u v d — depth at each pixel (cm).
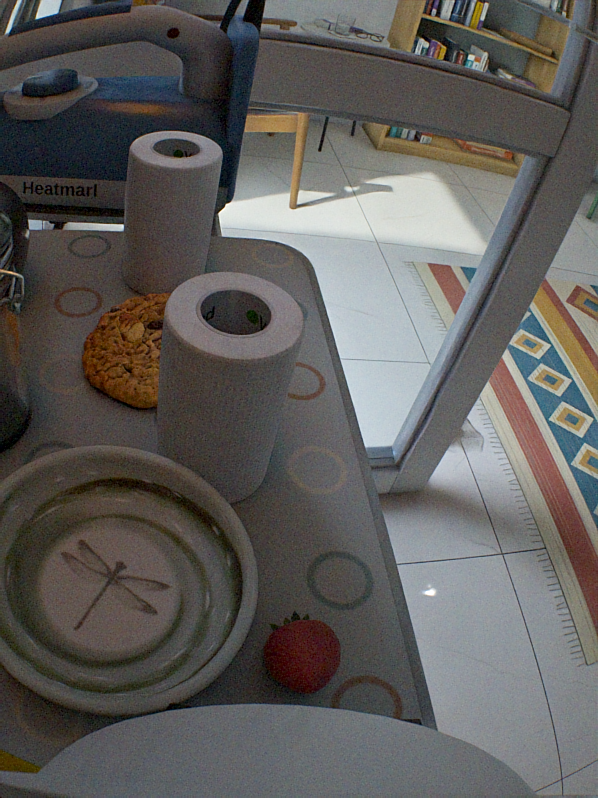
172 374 18.7
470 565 124.0
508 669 107.5
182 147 27.3
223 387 18.0
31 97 31.5
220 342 17.7
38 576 18.1
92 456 20.3
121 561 19.3
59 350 26.3
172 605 18.6
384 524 23.9
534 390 168.8
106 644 17.1
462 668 106.6
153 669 16.7
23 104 30.5
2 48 27.8
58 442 22.9
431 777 5.2
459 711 99.8
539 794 84.9
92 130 32.4
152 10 29.9
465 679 104.9
